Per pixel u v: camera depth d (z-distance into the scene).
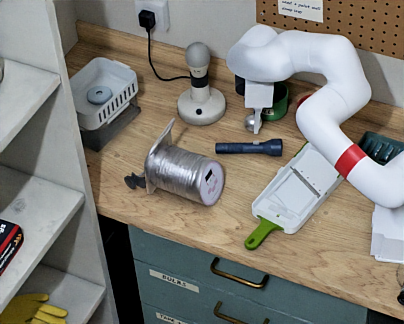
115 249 3.210
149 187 2.169
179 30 2.411
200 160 2.122
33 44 1.800
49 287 2.330
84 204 2.107
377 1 2.049
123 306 3.081
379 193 1.817
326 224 2.107
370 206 2.135
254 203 2.133
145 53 2.500
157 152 2.144
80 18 2.546
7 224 1.958
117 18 2.483
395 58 2.165
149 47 2.430
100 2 2.469
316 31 2.182
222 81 2.441
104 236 3.117
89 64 2.325
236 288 2.218
